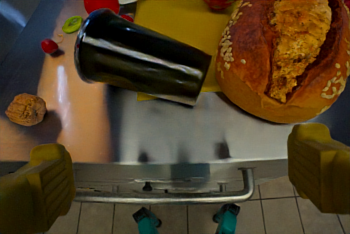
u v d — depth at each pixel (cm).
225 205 74.7
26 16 35.5
